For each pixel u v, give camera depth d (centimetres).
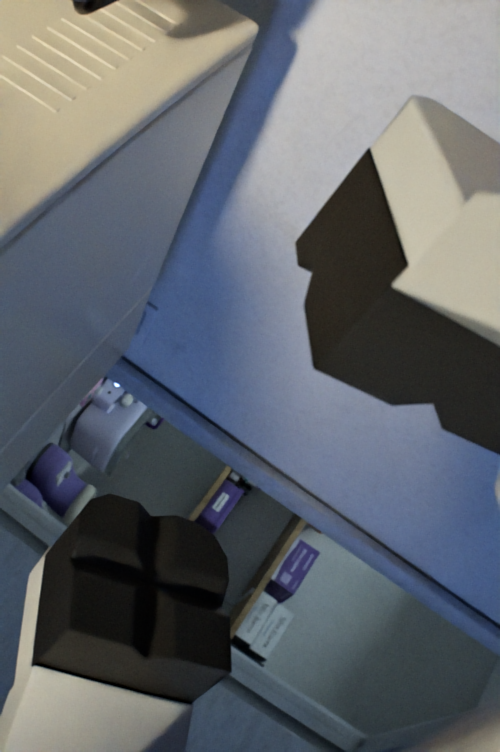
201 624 8.3
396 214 5.0
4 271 44.2
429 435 94.2
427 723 178.0
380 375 5.3
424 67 63.5
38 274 49.6
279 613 262.6
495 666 293.3
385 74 65.9
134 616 7.9
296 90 71.7
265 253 88.2
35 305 52.9
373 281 5.0
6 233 41.2
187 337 105.8
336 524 114.0
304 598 285.7
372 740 198.3
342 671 276.4
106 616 7.8
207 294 97.9
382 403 94.7
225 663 8.2
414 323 5.0
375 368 5.3
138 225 62.6
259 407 108.0
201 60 51.5
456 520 102.3
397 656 284.8
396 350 5.2
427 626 293.9
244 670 203.9
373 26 63.2
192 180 68.1
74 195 46.2
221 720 191.0
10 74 46.2
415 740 172.7
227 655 8.2
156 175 58.0
